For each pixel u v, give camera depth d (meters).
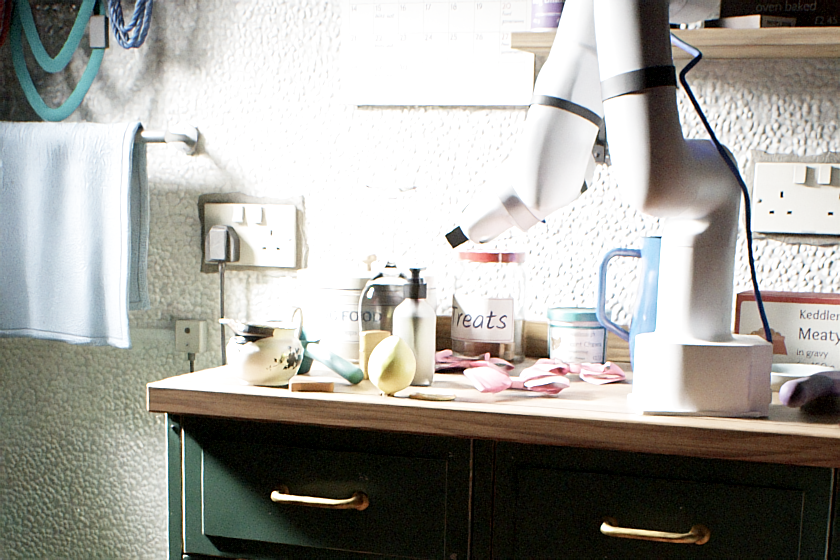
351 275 2.117
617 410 1.773
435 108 2.258
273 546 1.932
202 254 2.433
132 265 2.413
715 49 1.938
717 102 2.117
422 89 2.245
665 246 1.751
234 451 1.922
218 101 2.376
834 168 2.069
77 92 2.387
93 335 2.417
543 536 1.801
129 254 2.367
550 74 1.754
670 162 1.632
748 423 1.699
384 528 1.870
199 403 1.898
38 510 2.639
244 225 2.388
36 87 2.482
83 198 2.376
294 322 1.971
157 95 2.410
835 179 2.071
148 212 2.394
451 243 1.893
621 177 1.663
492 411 1.767
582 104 1.748
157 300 2.480
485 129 2.238
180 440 1.953
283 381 1.924
